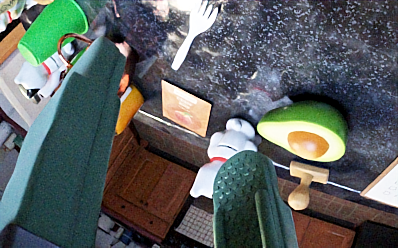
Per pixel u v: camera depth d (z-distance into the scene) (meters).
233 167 0.139
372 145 0.396
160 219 2.859
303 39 0.329
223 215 0.124
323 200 2.679
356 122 0.380
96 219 0.056
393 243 2.380
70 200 0.053
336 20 0.294
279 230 0.105
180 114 0.543
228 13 0.349
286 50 0.350
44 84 0.533
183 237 2.687
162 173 3.174
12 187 0.057
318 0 0.288
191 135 0.602
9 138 2.219
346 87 0.348
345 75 0.336
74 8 0.462
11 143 2.218
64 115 0.065
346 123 0.355
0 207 0.058
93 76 0.081
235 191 0.129
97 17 0.466
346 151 0.430
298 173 0.495
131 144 3.173
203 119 0.525
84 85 0.075
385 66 0.303
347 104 0.365
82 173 0.059
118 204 2.939
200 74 0.451
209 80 0.452
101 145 0.069
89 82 0.077
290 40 0.337
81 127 0.067
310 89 0.376
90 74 0.081
